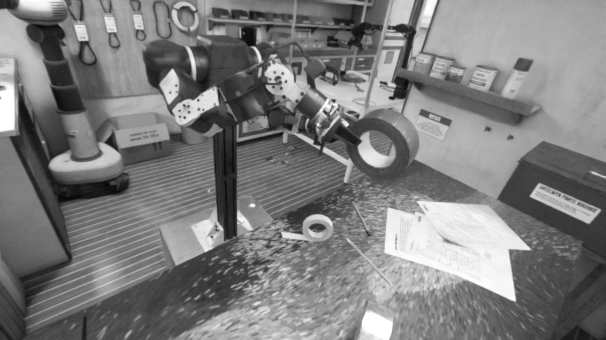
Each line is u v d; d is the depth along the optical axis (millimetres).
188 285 627
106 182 1968
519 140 1529
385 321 498
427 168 1232
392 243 812
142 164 2386
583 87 1290
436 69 1642
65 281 1428
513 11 1407
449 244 836
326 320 595
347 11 3596
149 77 706
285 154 2810
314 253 747
